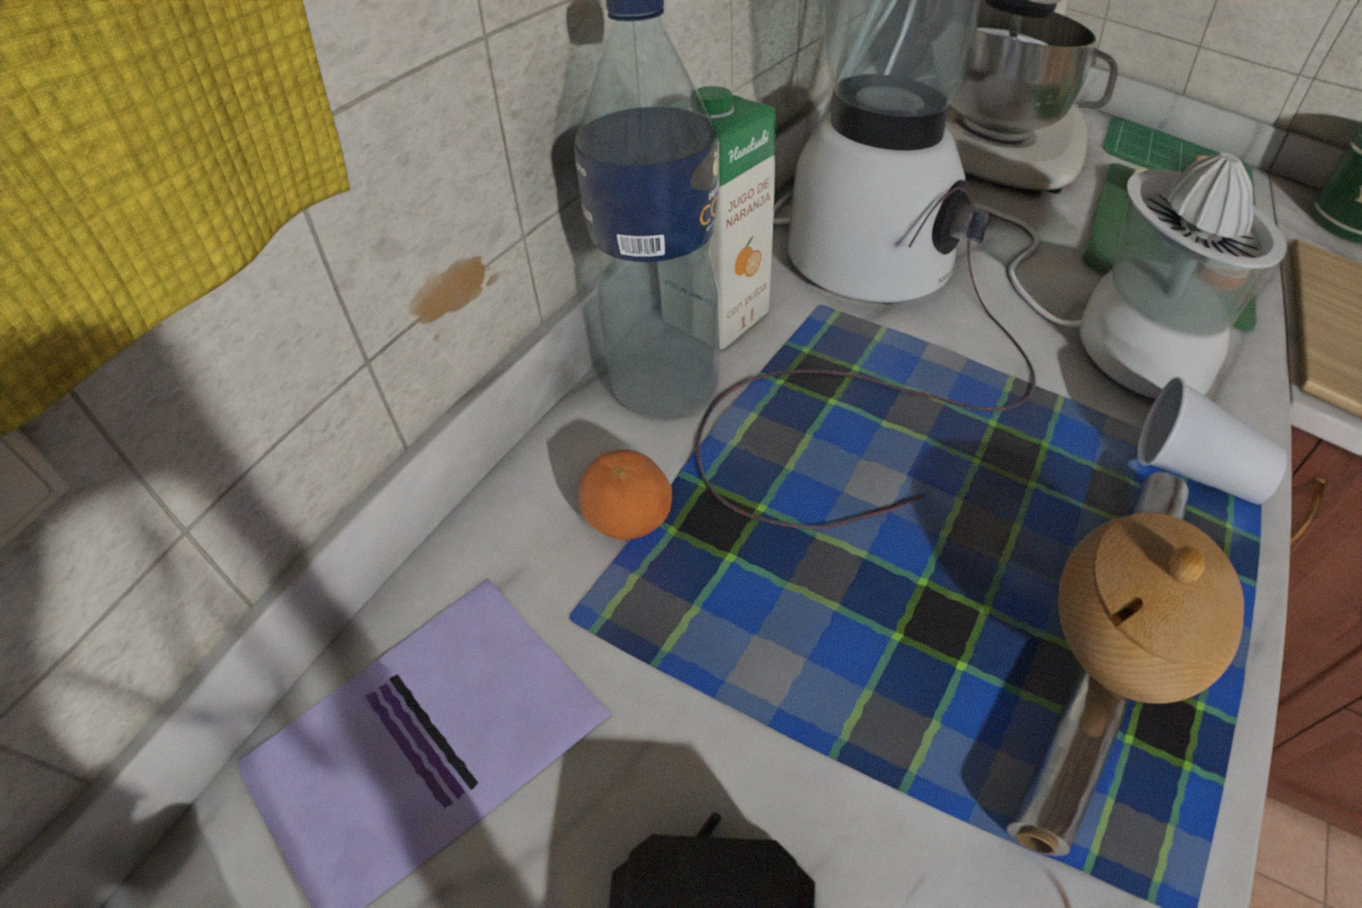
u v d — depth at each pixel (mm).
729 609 481
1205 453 492
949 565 496
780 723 430
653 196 439
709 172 450
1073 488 536
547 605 489
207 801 391
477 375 526
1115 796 382
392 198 392
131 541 316
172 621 355
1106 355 599
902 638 463
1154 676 346
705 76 618
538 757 418
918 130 570
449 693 446
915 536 513
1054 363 629
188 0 196
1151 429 560
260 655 411
